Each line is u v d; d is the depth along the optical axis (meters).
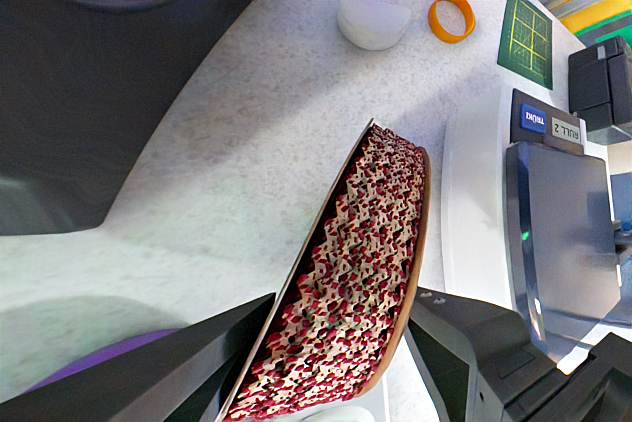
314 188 0.083
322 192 0.087
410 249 0.061
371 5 0.118
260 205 0.055
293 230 0.066
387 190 0.060
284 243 0.060
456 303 0.053
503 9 0.321
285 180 0.068
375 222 0.050
